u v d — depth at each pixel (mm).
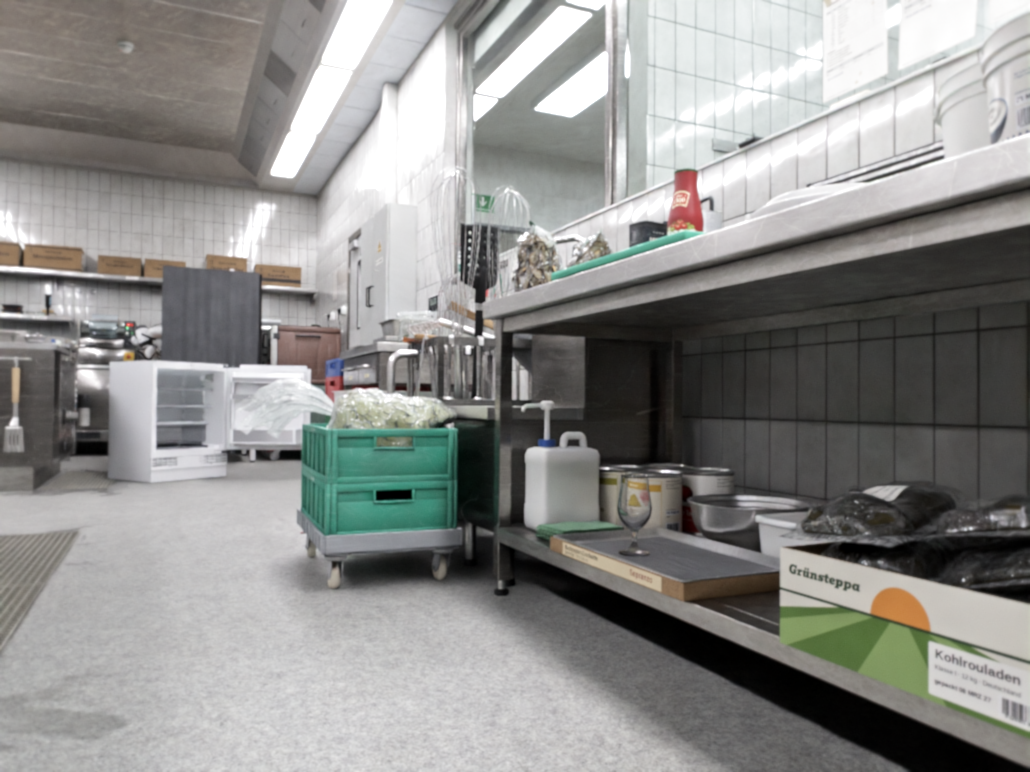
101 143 7978
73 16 5461
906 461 1792
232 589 2264
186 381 5819
